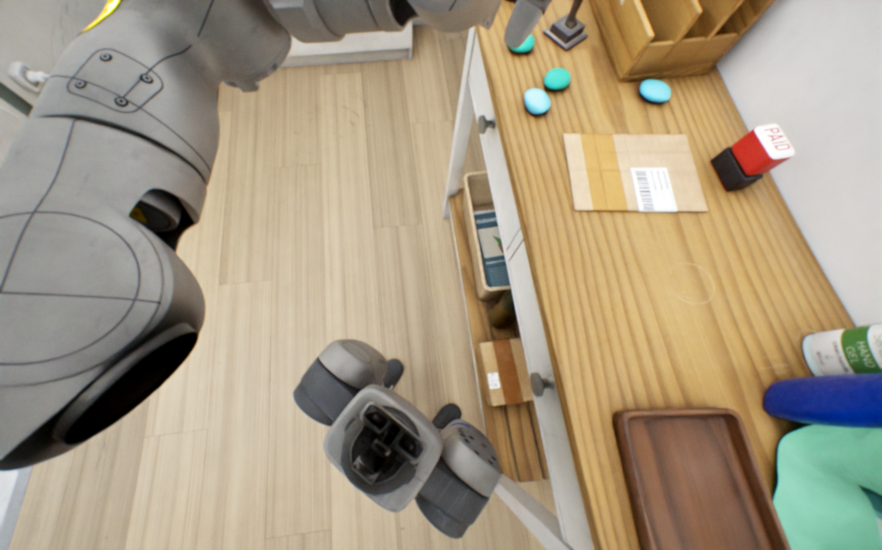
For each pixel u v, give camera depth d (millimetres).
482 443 549
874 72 416
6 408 123
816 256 476
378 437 389
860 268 438
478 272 1040
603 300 449
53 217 133
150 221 185
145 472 1108
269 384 1195
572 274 460
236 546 1047
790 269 466
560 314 443
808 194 478
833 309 449
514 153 521
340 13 190
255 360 1220
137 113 158
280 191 1438
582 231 481
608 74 573
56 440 143
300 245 1362
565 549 493
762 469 390
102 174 147
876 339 369
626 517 373
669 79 570
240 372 1206
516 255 585
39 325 123
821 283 460
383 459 365
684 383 417
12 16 1167
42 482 1101
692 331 438
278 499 1086
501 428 1000
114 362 135
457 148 1010
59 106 152
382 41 1557
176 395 1181
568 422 411
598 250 472
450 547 1050
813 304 451
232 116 1559
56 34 1300
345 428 425
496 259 1149
